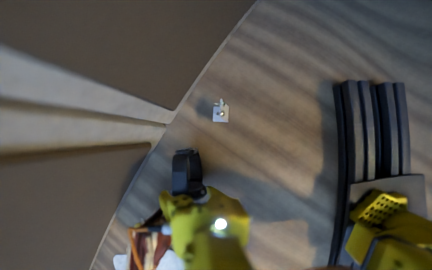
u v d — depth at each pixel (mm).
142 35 92
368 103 163
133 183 262
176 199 128
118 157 158
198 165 239
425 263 75
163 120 222
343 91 181
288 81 219
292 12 214
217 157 238
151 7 81
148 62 114
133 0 67
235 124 233
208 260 61
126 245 271
